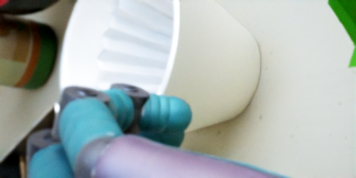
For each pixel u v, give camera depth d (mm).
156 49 452
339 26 389
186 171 177
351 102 373
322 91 388
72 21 436
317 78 393
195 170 177
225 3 462
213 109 400
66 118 211
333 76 385
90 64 439
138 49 447
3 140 646
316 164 381
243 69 409
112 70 437
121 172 180
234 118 434
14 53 582
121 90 237
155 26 444
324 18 398
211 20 387
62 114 216
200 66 374
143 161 180
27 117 622
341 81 380
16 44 583
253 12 441
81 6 435
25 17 665
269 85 418
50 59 601
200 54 373
